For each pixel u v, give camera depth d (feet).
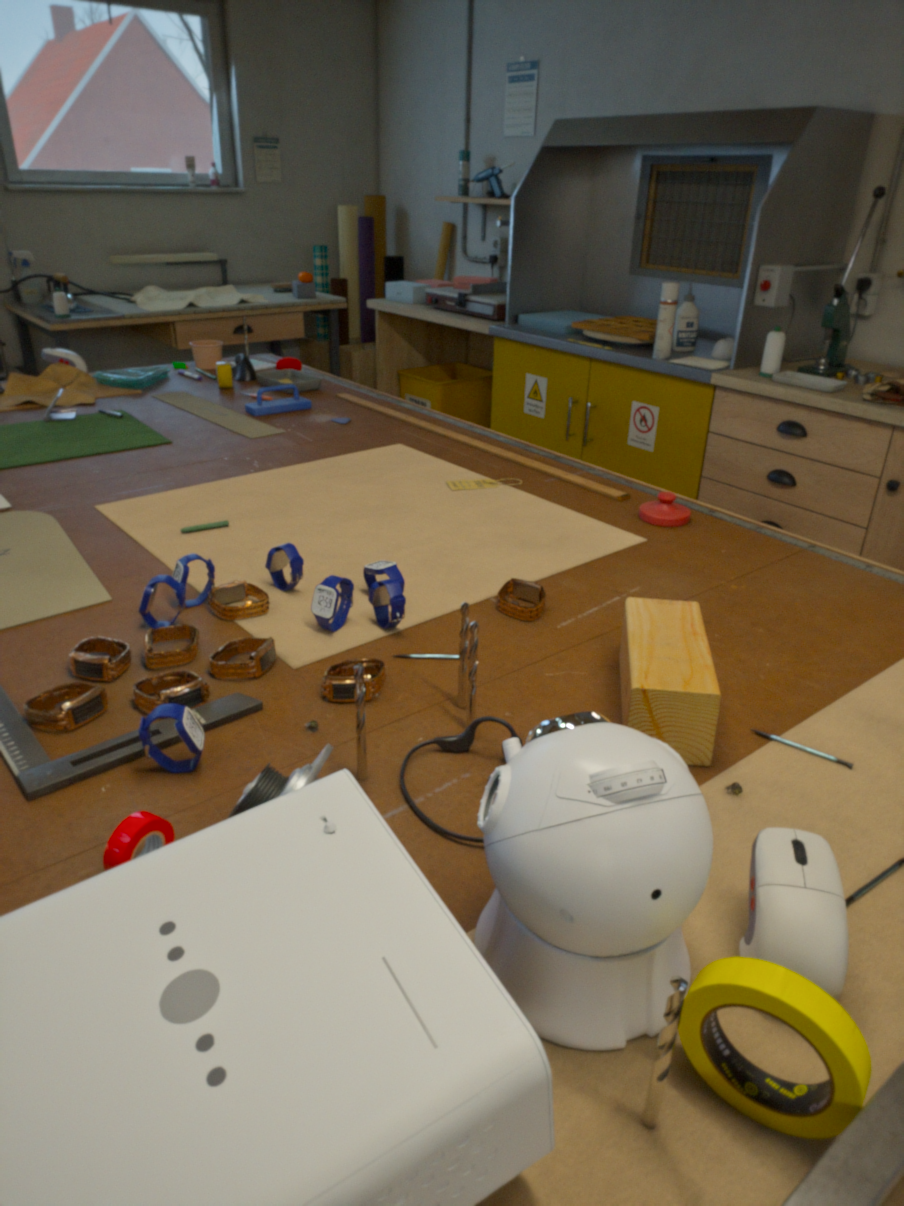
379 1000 1.497
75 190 12.634
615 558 4.390
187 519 4.738
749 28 9.655
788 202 8.498
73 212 12.863
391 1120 1.319
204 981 1.562
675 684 2.749
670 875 1.720
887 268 9.162
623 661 3.192
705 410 9.096
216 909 1.705
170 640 3.487
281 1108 1.347
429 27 13.693
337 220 15.573
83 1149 1.318
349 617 3.728
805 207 8.706
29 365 13.052
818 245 9.101
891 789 2.743
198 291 13.615
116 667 3.198
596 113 11.593
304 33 14.001
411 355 14.275
